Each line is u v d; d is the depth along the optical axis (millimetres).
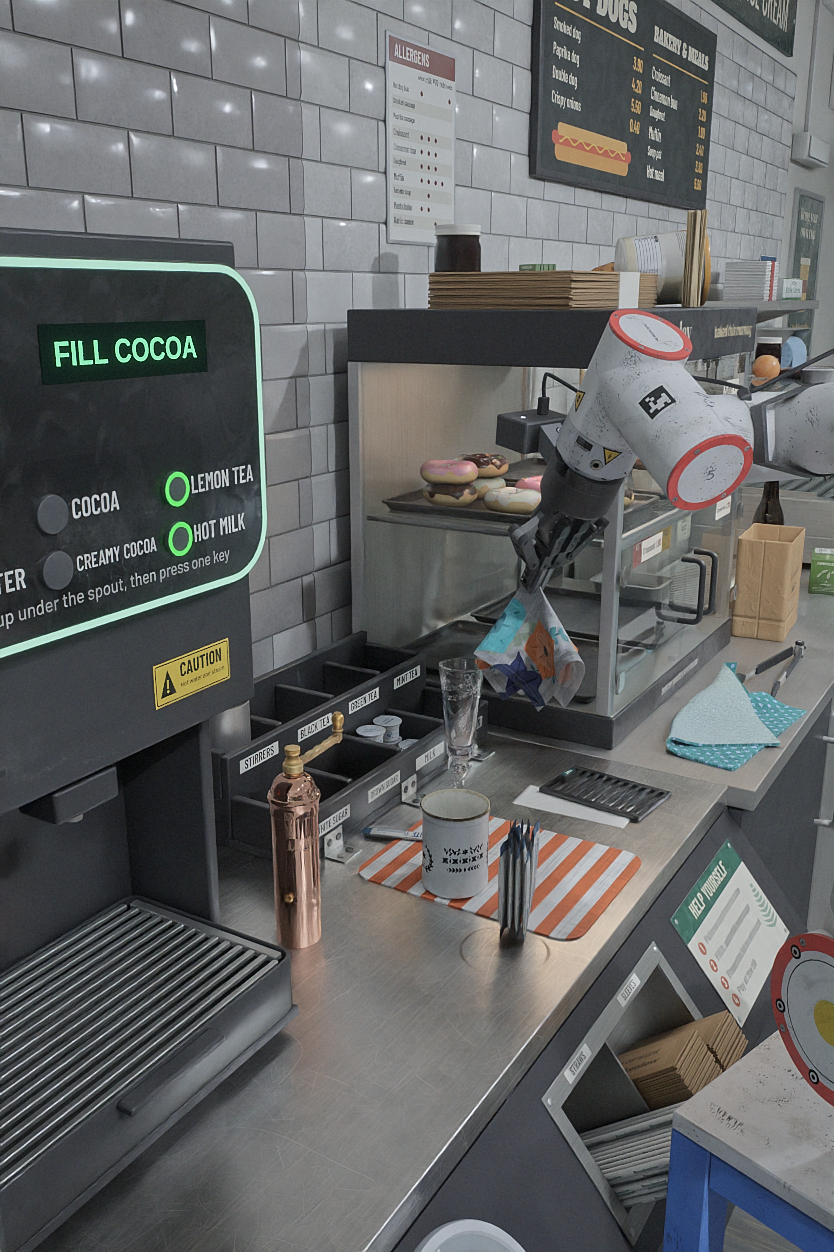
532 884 1118
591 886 1211
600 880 1223
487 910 1164
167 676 834
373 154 1716
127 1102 784
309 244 1611
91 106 1242
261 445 863
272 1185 806
